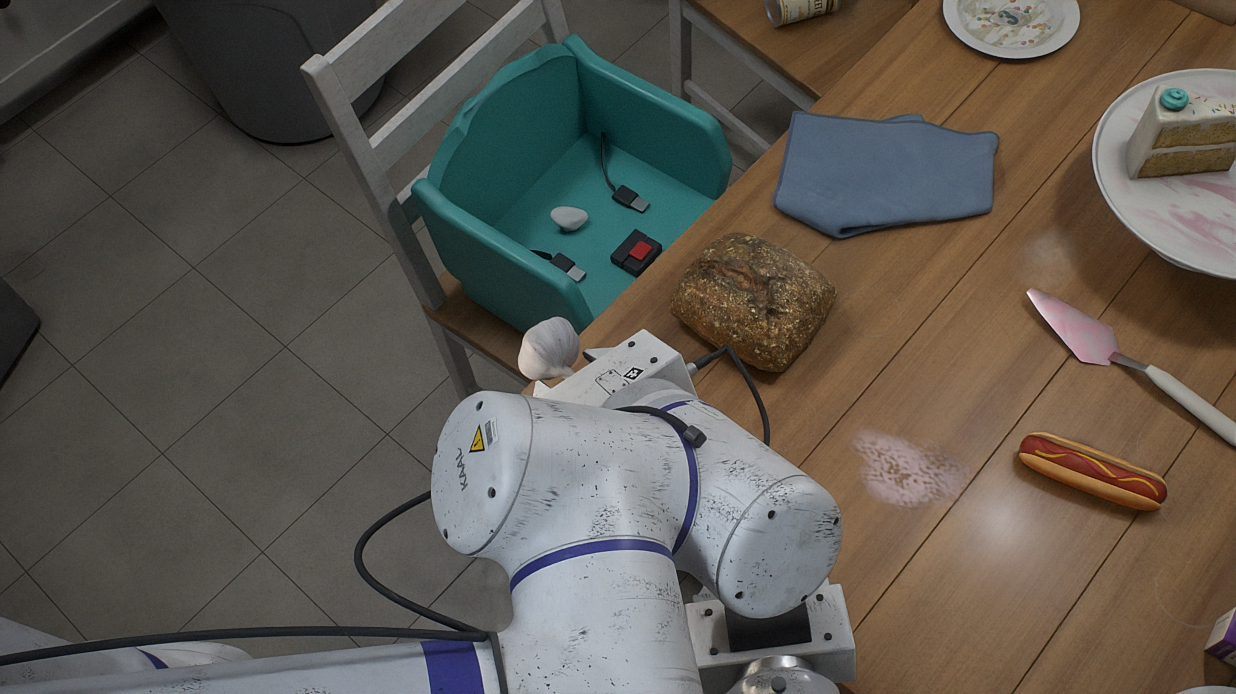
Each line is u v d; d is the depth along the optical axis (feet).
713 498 2.310
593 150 5.606
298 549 6.561
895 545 3.783
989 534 3.782
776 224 4.506
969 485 3.878
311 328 7.358
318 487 6.760
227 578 6.497
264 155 8.166
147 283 7.636
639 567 2.078
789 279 4.044
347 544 6.557
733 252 4.114
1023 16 4.999
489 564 6.436
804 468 3.951
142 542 6.648
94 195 8.074
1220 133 3.898
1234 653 3.438
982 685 3.529
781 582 2.347
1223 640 3.392
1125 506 3.801
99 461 6.949
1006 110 4.733
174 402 7.134
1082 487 3.771
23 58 7.982
